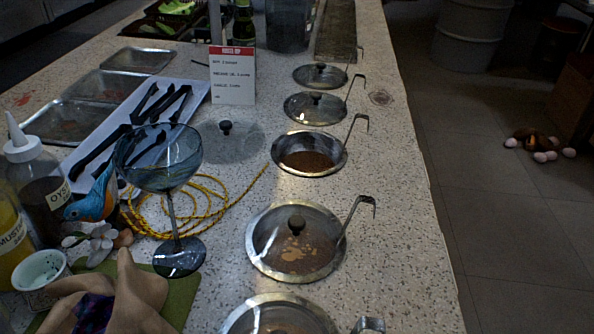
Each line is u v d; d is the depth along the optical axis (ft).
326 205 2.022
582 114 7.937
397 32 14.022
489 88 10.475
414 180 2.228
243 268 1.674
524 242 5.955
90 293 1.313
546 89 10.598
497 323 4.824
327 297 1.578
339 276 1.665
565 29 10.509
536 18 16.128
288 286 1.612
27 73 9.887
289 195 2.072
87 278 1.371
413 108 9.335
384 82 3.299
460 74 11.161
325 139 2.566
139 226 1.778
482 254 5.720
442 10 11.210
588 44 9.751
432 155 7.751
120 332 1.193
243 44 2.973
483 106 9.595
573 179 7.326
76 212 1.501
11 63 10.329
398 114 2.854
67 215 1.492
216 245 1.771
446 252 1.820
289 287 1.608
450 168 7.423
